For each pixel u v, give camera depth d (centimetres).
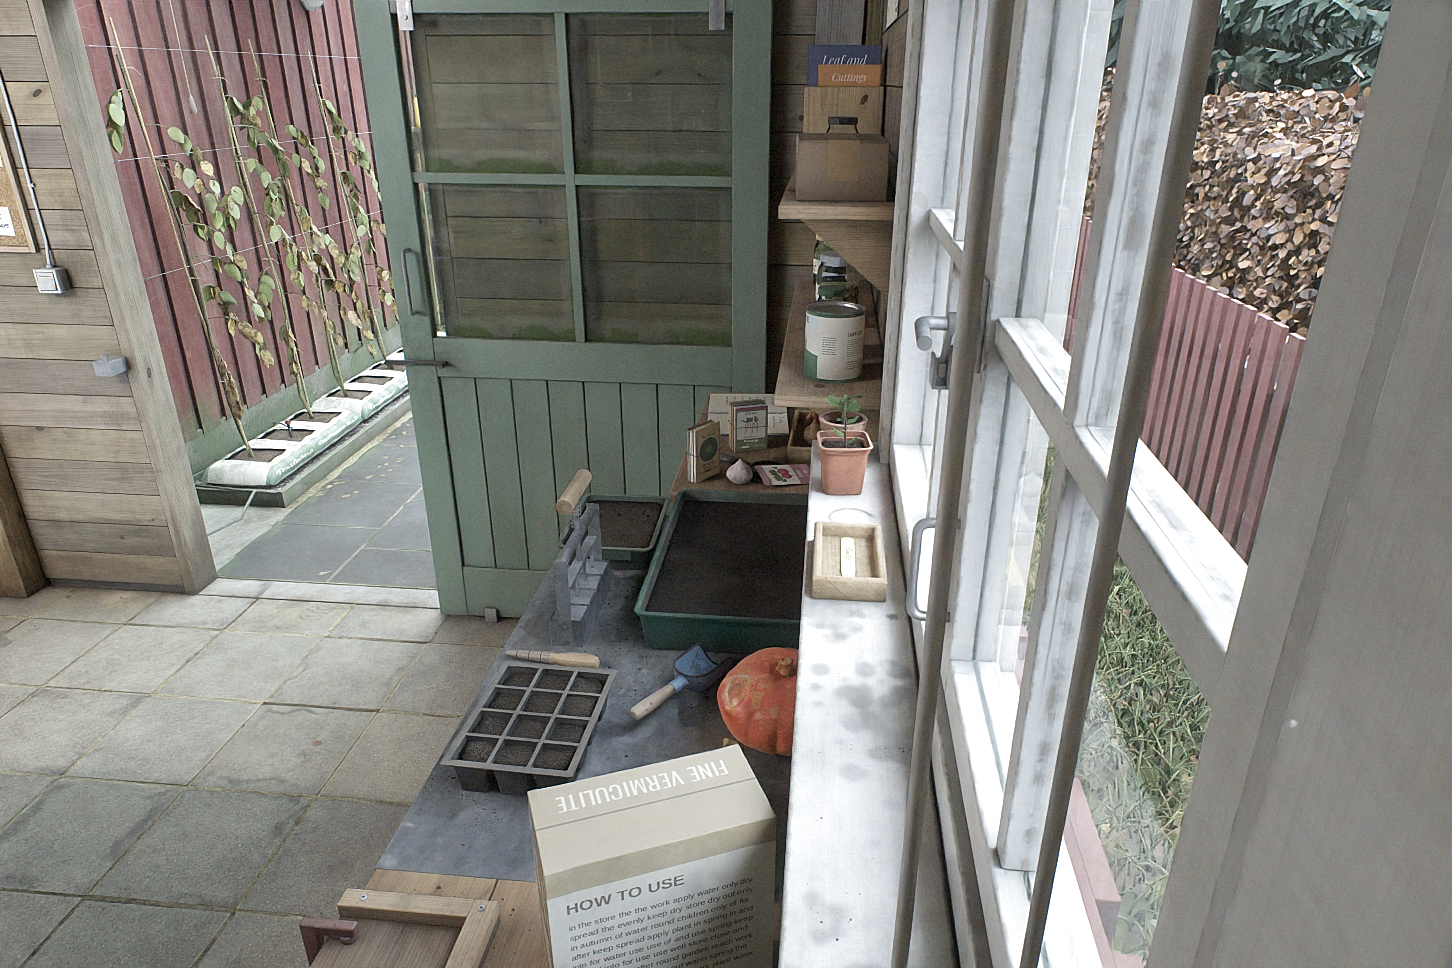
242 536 370.4
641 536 173.3
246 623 312.2
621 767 121.8
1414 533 14.6
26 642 301.3
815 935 64.2
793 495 183.6
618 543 171.4
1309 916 17.2
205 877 213.1
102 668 288.1
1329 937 16.5
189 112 398.2
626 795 80.6
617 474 288.8
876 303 207.4
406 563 350.3
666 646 146.2
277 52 462.1
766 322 263.9
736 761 84.7
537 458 289.4
